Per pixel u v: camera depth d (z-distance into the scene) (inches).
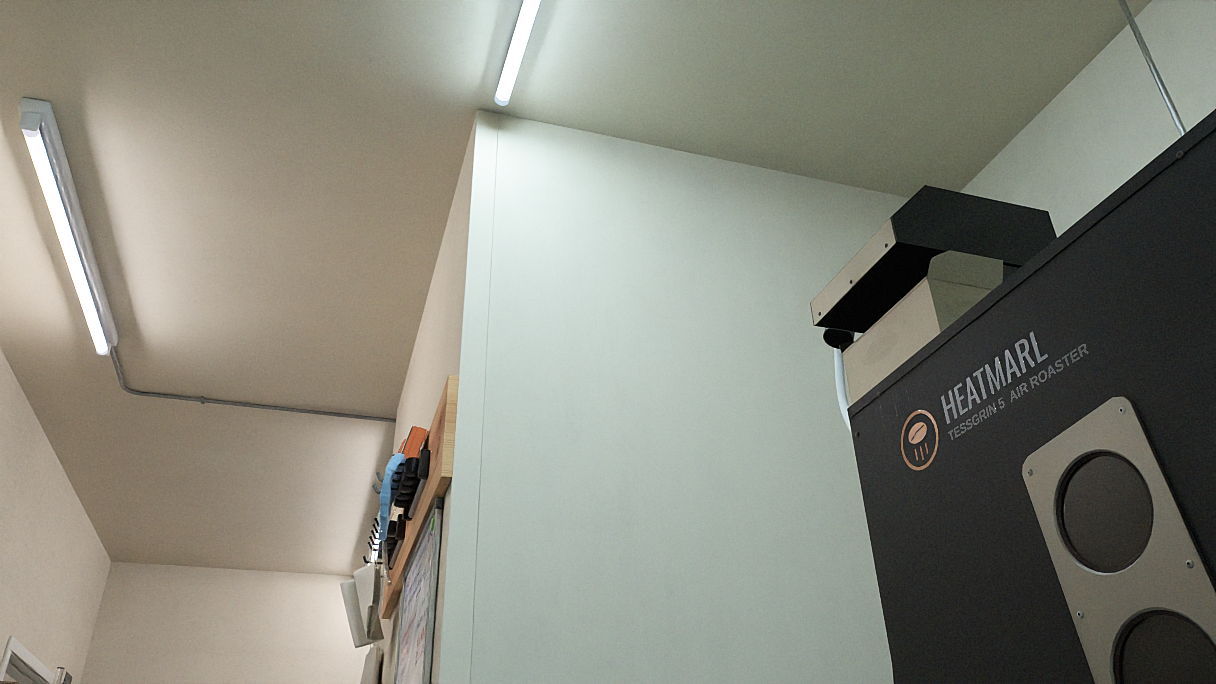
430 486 79.38
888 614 42.89
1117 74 87.63
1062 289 35.10
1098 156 88.53
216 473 178.48
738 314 91.89
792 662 75.05
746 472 82.84
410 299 125.95
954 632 38.34
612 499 77.31
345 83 91.20
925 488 41.50
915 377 43.37
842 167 104.19
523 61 89.30
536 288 85.72
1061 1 84.65
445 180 104.41
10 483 146.79
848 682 75.72
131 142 97.73
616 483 78.18
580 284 87.56
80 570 197.92
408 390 135.82
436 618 71.29
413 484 85.75
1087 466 39.08
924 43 88.61
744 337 90.64
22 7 82.30
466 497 73.36
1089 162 89.54
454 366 82.75
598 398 81.85
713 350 88.62
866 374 47.76
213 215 108.87
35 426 155.05
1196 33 79.65
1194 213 29.96
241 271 119.09
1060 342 34.83
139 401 150.75
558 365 82.26
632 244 92.12
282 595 234.75
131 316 127.93
